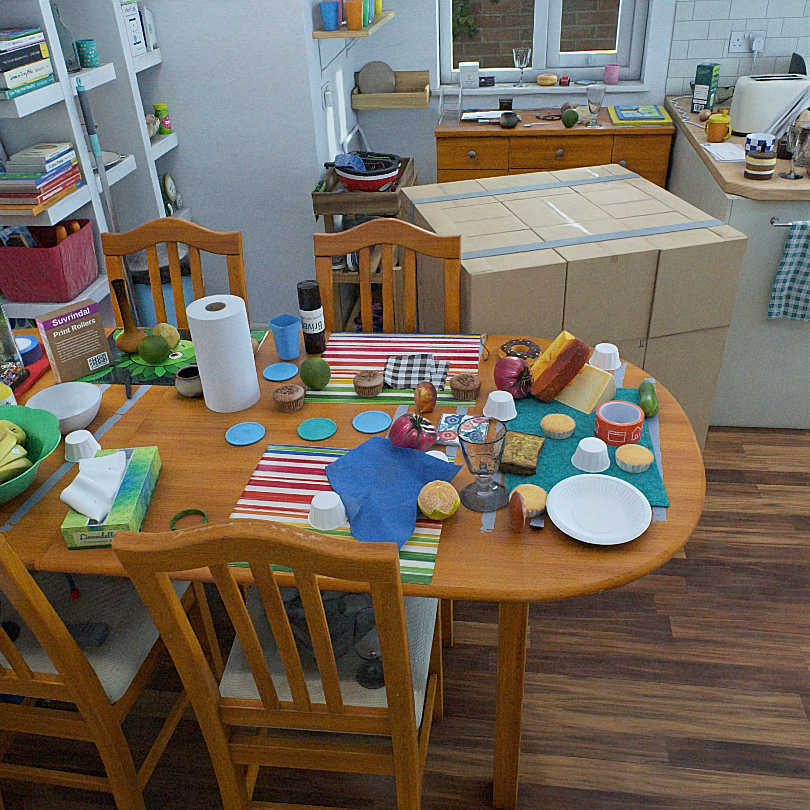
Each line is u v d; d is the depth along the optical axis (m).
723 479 2.613
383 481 1.483
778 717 1.850
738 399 2.808
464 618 2.152
